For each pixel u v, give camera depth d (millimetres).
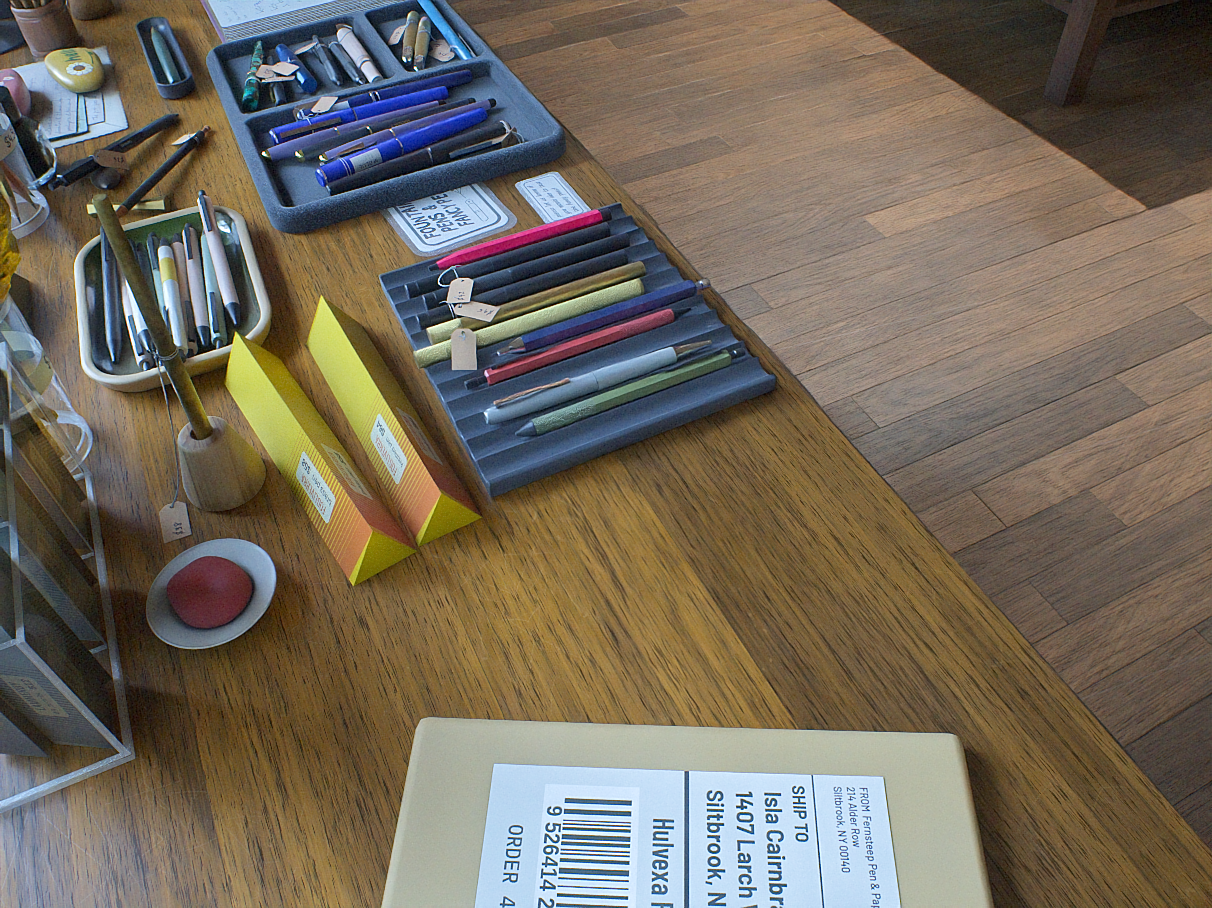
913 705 391
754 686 399
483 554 449
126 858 357
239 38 821
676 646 413
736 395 503
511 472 468
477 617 426
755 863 338
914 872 335
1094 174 2015
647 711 393
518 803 356
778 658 408
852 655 408
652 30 2533
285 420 480
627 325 535
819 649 410
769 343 1676
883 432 1525
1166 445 1489
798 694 396
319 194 653
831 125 2174
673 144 2134
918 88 2284
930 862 337
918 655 407
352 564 438
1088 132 2133
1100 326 1684
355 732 390
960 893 329
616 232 609
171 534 462
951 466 1473
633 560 445
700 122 2197
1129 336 1664
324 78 771
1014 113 2195
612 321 543
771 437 495
